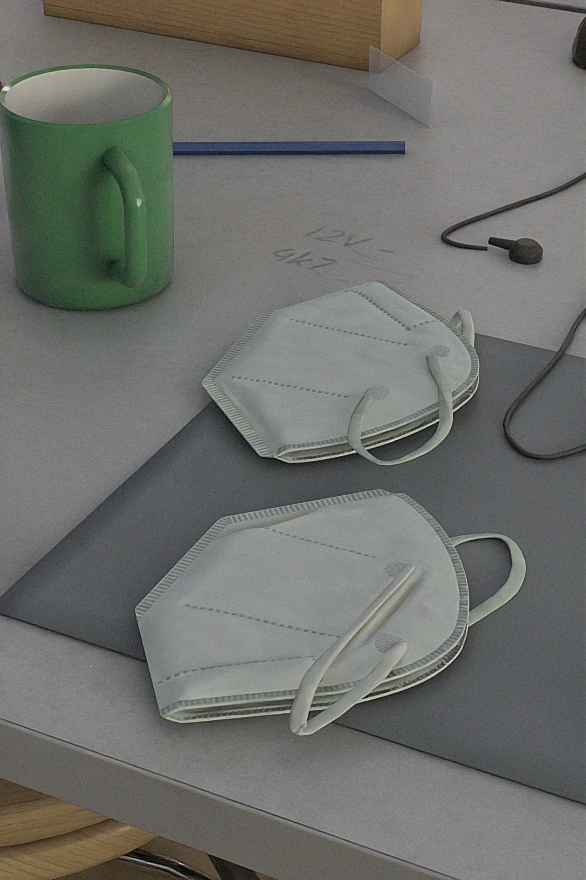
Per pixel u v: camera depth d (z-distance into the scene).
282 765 0.602
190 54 1.185
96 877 1.583
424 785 0.594
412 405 0.774
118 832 0.924
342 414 0.769
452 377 0.791
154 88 0.876
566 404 0.800
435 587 0.666
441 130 1.075
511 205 0.979
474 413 0.794
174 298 0.890
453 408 0.783
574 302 0.887
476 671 0.642
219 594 0.664
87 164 0.832
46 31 1.223
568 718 0.620
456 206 0.983
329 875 0.581
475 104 1.111
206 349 0.846
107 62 1.172
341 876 0.579
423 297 0.891
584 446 0.765
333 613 0.652
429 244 0.943
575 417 0.791
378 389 0.783
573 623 0.666
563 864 0.564
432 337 0.820
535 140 1.063
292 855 0.585
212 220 0.967
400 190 1.001
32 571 0.692
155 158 0.850
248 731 0.617
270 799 0.588
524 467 0.756
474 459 0.762
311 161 1.035
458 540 0.709
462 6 1.270
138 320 0.870
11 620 0.669
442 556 0.684
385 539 0.693
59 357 0.839
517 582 0.685
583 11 1.269
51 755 0.616
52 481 0.749
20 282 0.886
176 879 1.346
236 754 0.607
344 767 0.602
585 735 0.613
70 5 1.238
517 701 0.628
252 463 0.758
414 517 0.707
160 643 0.643
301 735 0.615
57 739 0.613
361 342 0.819
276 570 0.675
